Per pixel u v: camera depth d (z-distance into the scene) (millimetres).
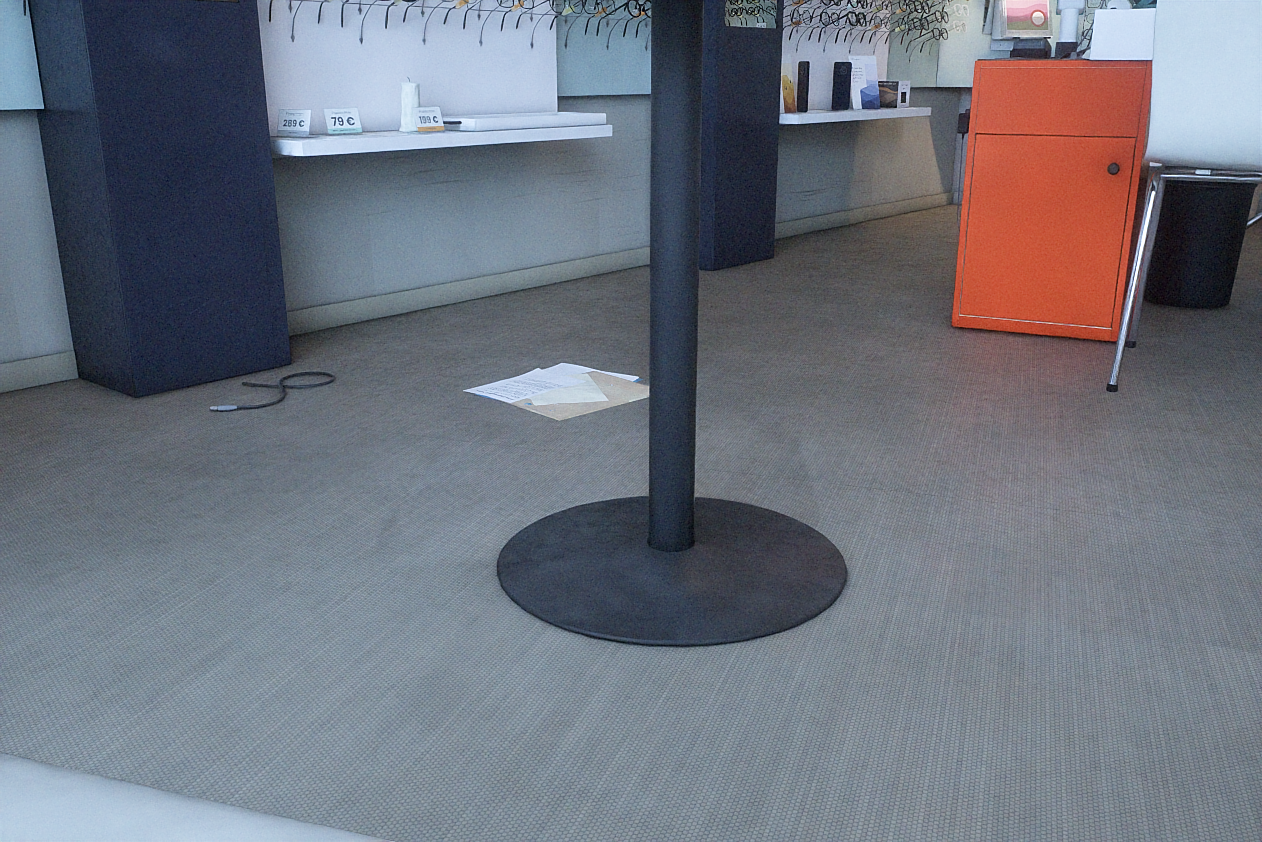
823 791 1017
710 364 2491
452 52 2852
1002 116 2647
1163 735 1103
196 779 1034
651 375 1398
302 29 2519
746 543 1520
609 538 1535
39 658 1247
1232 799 1006
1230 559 1500
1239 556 1509
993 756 1069
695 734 1105
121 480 1787
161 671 1220
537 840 953
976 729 1113
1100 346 2654
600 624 1305
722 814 986
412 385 2325
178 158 2196
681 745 1087
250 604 1373
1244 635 1298
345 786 1024
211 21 2193
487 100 2972
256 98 2297
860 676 1210
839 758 1066
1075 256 2661
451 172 3055
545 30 3081
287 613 1350
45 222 2276
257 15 2263
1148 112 2523
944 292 3297
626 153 3586
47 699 1166
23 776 297
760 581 1409
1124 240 2604
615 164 3556
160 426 2058
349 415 2123
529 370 2441
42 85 2176
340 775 1040
